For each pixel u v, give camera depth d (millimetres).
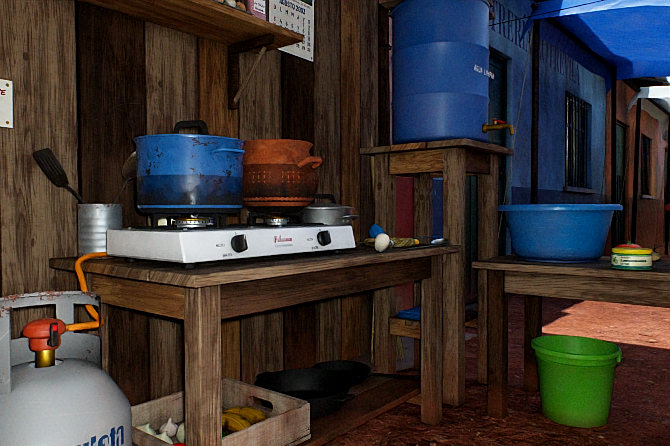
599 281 1690
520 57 4763
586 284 1714
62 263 1342
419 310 2232
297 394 1802
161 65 1728
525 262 1850
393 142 2209
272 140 1422
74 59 1514
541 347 1868
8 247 1391
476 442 1713
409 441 1722
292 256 1419
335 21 2408
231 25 1720
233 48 1909
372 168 2627
